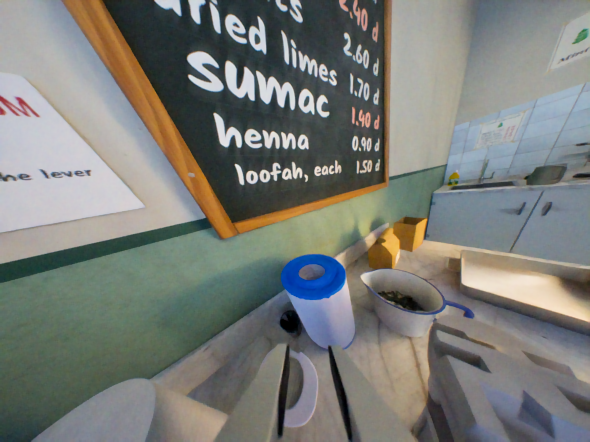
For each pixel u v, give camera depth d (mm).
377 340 253
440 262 422
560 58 845
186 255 201
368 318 295
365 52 331
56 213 130
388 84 405
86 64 126
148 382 120
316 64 256
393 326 254
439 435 96
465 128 1230
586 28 768
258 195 237
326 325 209
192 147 172
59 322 144
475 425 64
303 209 295
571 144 932
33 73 113
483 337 100
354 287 387
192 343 230
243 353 273
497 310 264
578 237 815
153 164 163
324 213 374
